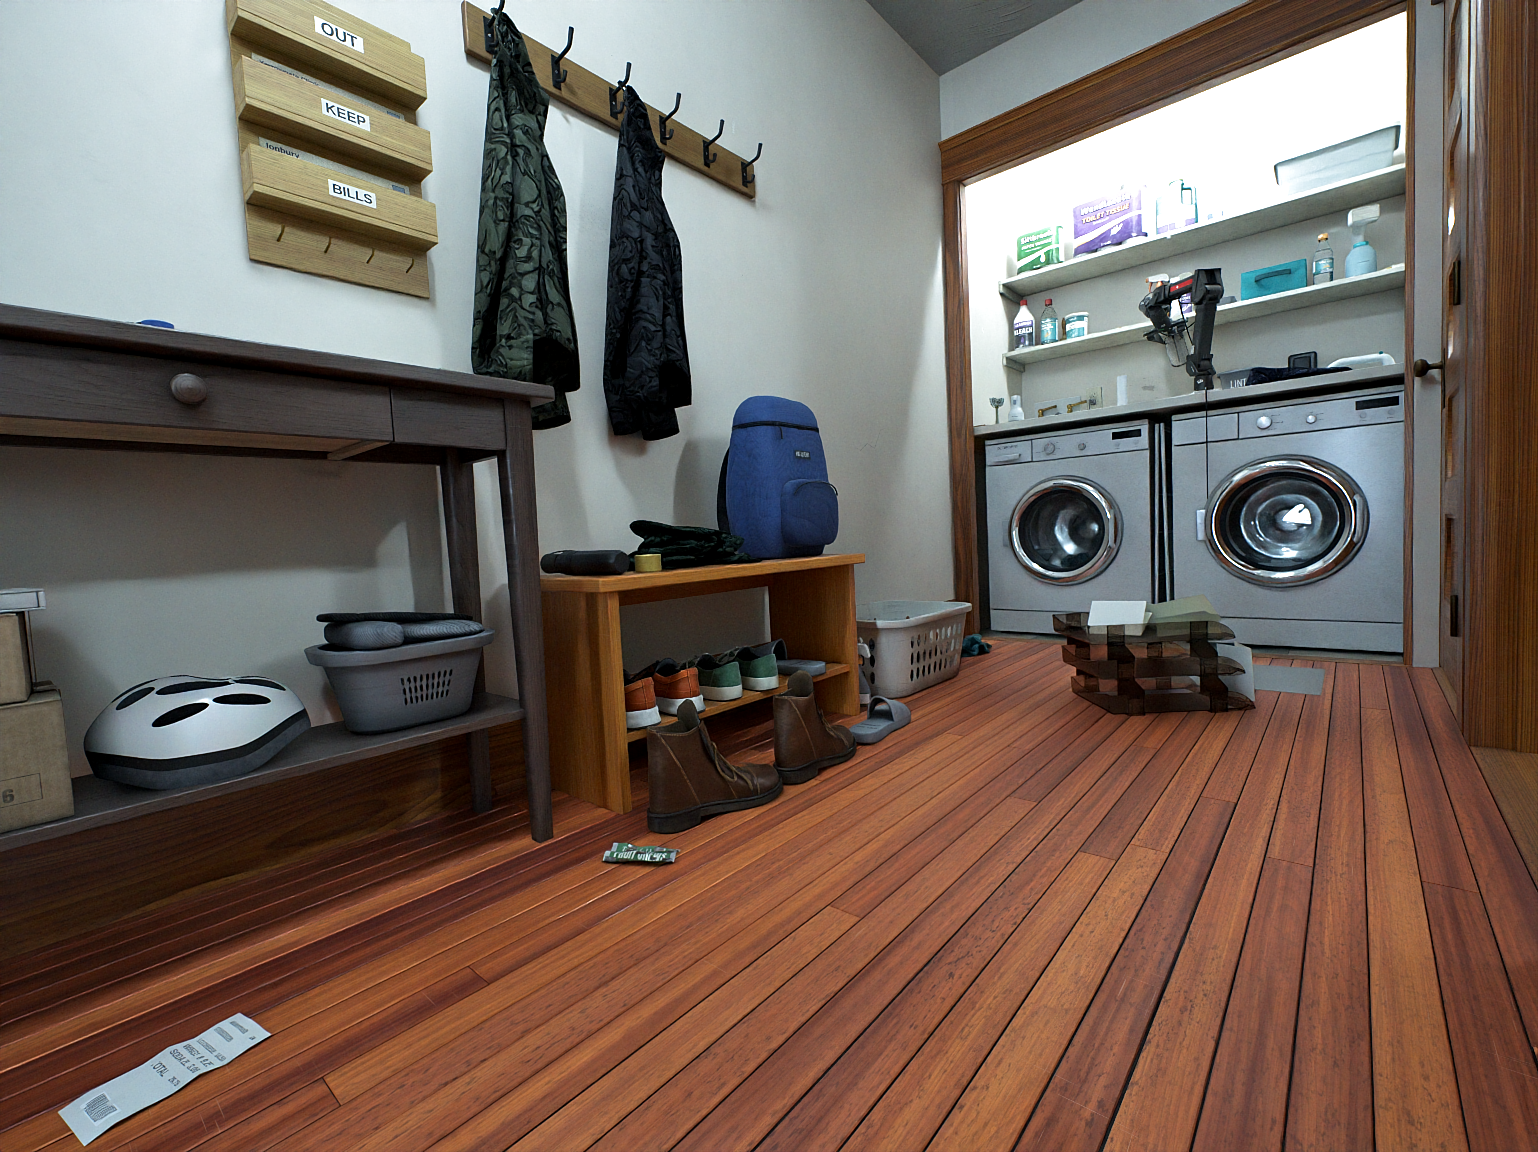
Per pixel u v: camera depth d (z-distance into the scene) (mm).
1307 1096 601
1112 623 1925
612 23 1695
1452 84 1925
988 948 834
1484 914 851
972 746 1600
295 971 861
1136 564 2814
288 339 1179
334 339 1232
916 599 2873
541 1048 705
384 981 830
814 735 1457
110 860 998
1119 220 3183
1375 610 2337
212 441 987
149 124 1043
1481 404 1385
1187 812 1186
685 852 1134
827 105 2387
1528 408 1333
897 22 2695
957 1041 686
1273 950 802
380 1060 700
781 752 1410
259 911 1011
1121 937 842
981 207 3376
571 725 1392
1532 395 1328
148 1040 747
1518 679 1369
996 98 2876
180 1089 675
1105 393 3510
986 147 2899
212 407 848
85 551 990
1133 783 1328
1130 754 1492
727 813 1284
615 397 1619
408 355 1329
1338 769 1346
